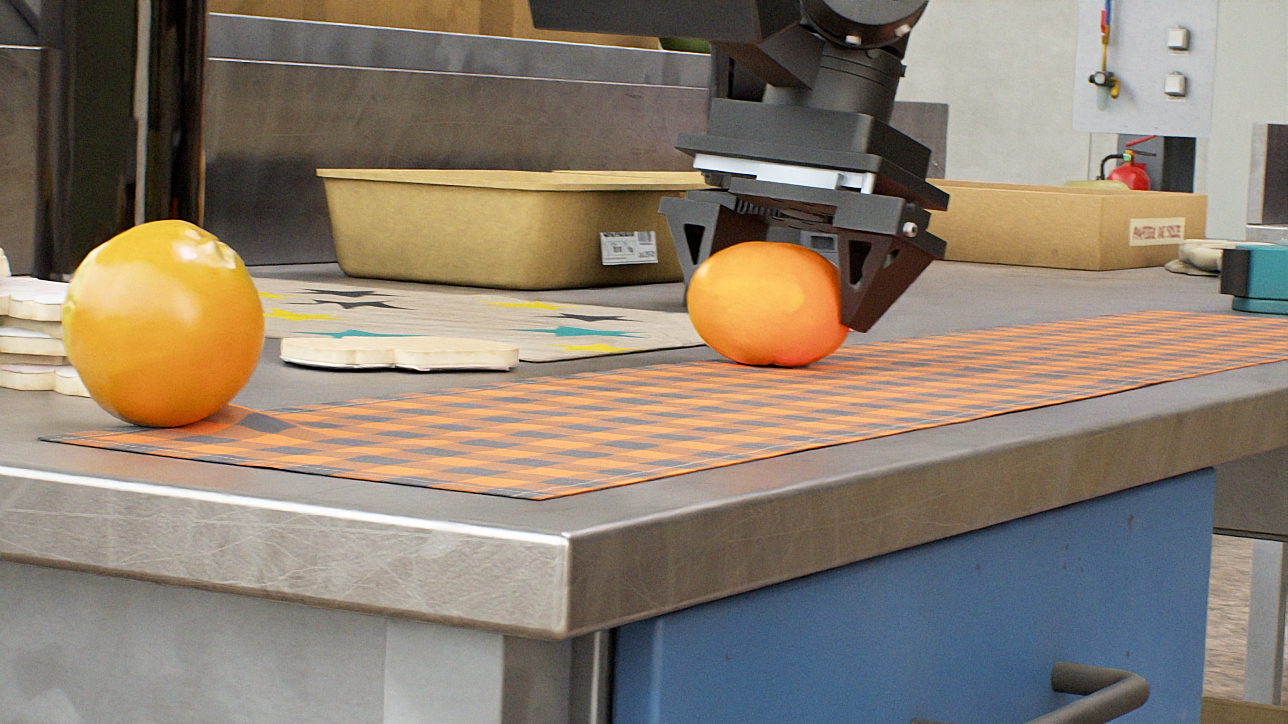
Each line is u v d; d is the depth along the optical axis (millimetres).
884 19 1244
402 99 2023
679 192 1896
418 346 1226
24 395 1054
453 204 1770
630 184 1829
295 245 1926
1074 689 1145
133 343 930
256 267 1879
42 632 959
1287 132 3875
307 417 1019
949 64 15526
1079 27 11242
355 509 812
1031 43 15307
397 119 2019
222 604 925
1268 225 3803
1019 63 15343
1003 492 1054
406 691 829
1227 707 2602
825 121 1285
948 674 1055
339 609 817
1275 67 14647
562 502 838
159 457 897
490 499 837
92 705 951
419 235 1786
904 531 978
